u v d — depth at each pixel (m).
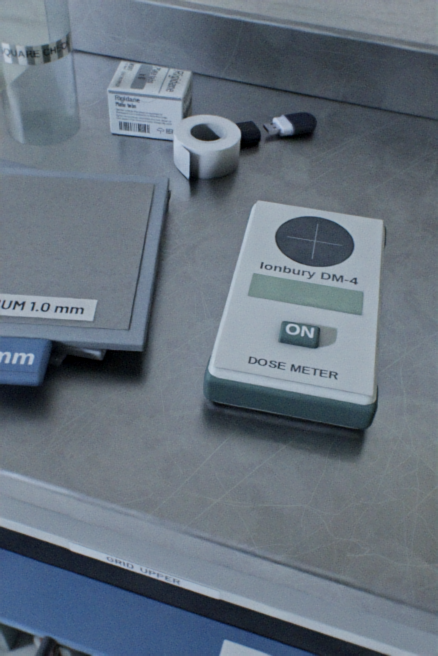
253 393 0.369
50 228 0.454
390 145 0.582
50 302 0.406
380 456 0.370
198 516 0.341
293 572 0.329
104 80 0.636
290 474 0.360
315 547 0.333
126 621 0.467
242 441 0.372
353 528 0.340
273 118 0.604
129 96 0.548
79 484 0.350
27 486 0.353
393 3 0.580
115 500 0.345
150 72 0.568
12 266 0.427
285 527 0.339
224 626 0.468
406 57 0.583
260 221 0.455
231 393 0.373
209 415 0.383
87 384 0.394
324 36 0.592
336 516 0.344
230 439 0.373
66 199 0.476
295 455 0.368
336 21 0.604
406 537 0.338
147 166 0.545
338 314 0.399
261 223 0.453
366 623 0.413
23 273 0.423
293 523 0.341
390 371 0.411
